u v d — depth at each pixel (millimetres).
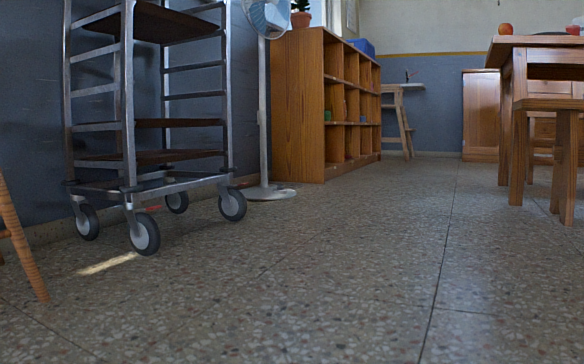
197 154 1213
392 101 4110
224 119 1340
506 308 642
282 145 2329
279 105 2302
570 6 3103
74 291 745
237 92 2024
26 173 1000
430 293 739
